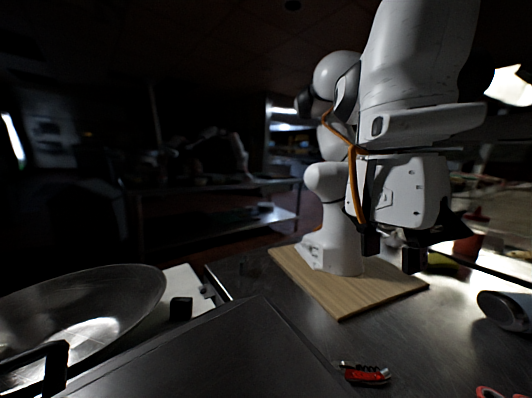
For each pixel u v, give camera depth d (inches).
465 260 30.72
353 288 22.46
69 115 275.08
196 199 173.45
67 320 17.82
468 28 8.69
